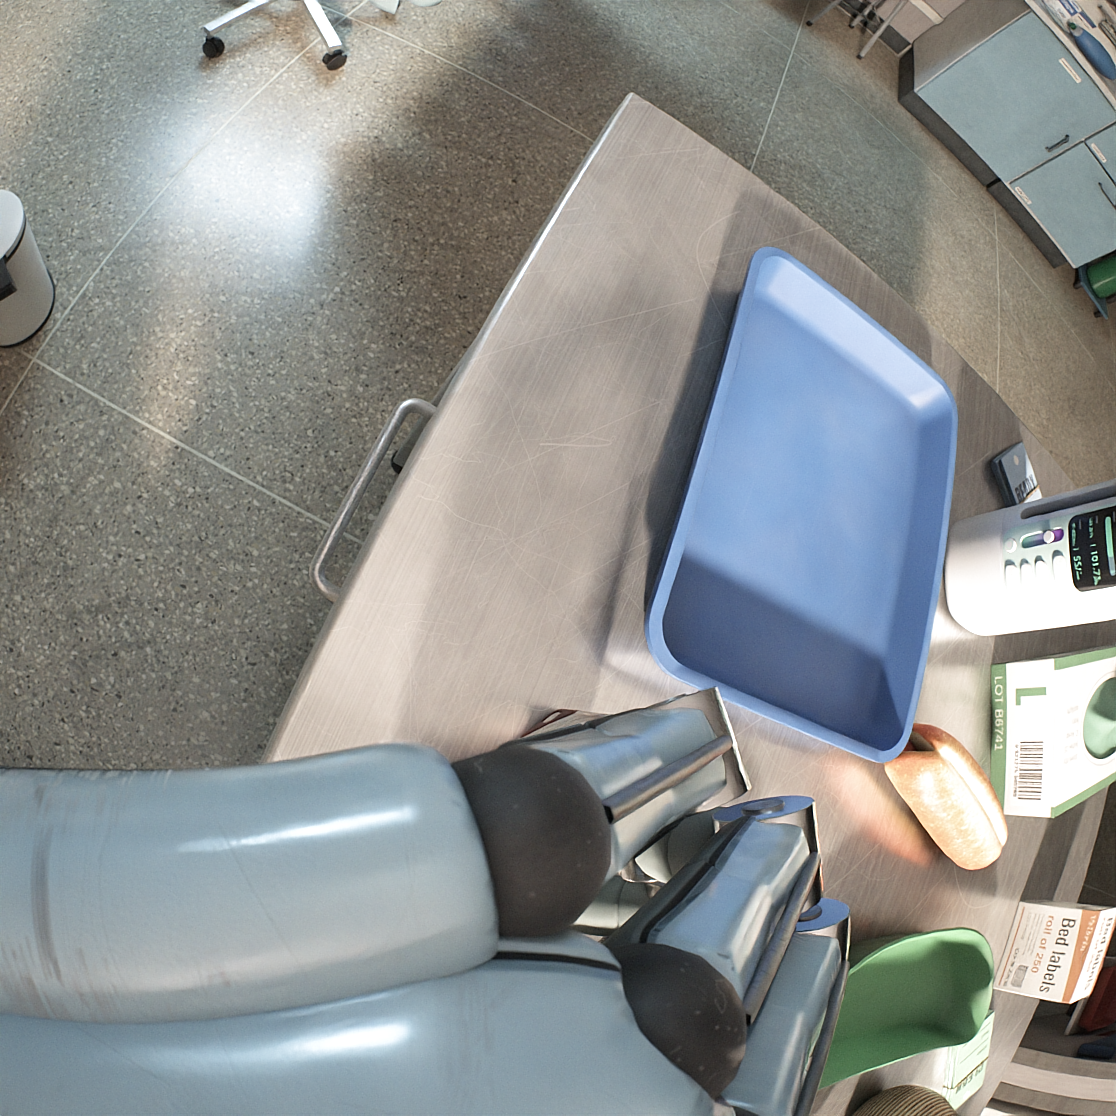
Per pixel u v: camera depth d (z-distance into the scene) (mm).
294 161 1282
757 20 1987
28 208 1057
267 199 1250
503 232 1426
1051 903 467
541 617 369
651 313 428
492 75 1500
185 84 1215
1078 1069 875
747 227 476
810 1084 63
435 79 1440
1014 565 421
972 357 2007
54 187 1083
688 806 76
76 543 1035
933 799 397
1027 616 423
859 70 2177
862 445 474
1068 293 2528
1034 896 501
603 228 427
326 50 1352
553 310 403
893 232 1966
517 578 368
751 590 416
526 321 395
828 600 438
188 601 1095
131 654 1044
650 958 53
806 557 436
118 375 1101
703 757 78
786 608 424
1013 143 2031
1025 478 544
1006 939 479
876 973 412
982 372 2016
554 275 407
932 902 445
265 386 1198
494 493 371
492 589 362
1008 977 456
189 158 1200
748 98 1835
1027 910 476
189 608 1094
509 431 380
